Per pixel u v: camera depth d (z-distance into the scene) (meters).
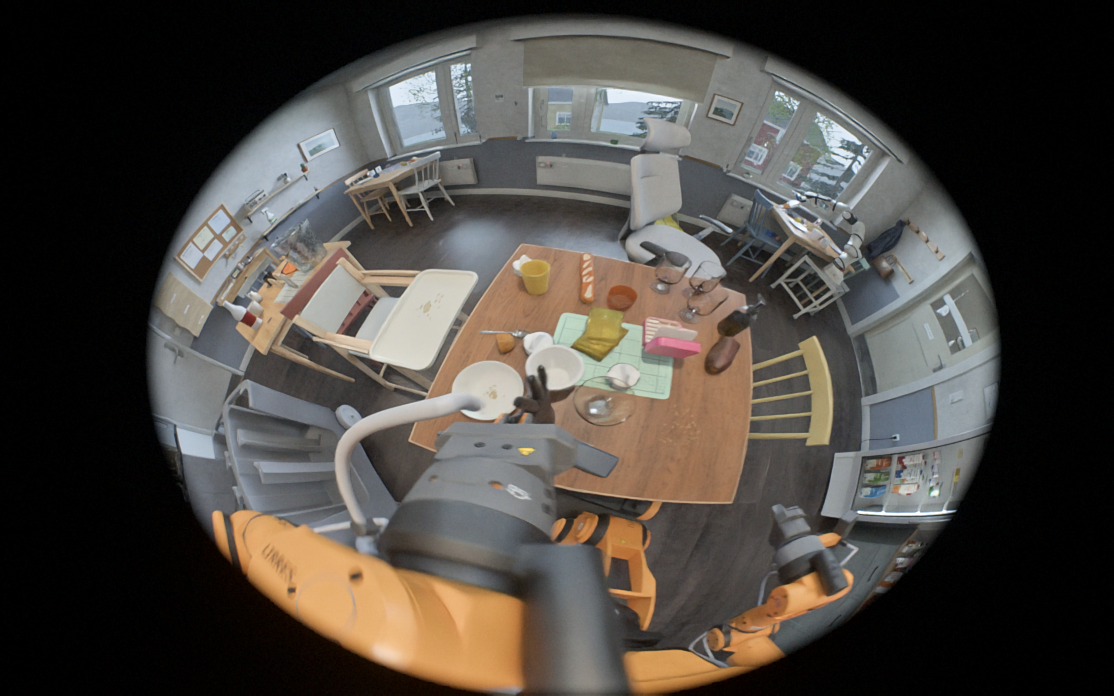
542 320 0.622
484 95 0.822
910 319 0.815
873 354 1.323
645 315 0.647
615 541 0.431
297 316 0.464
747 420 0.530
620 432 0.511
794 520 0.214
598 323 0.554
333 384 1.193
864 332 1.474
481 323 0.610
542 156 1.627
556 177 1.861
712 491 0.450
